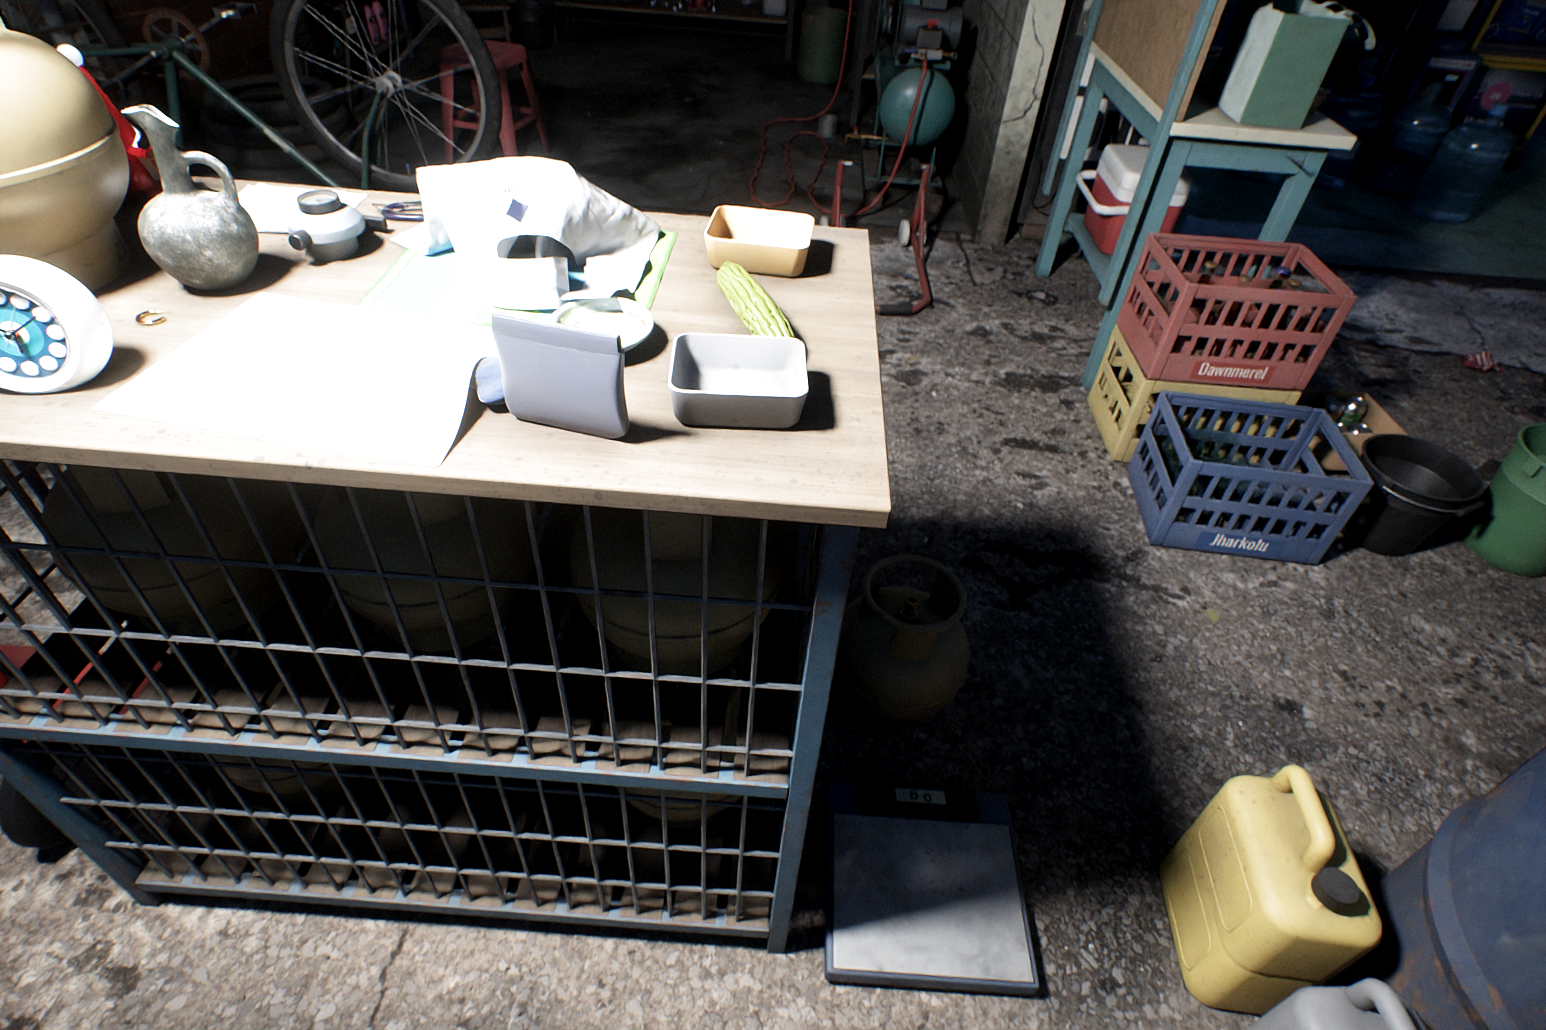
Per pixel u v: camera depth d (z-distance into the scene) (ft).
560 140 12.993
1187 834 4.363
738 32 19.083
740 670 3.976
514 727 3.231
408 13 18.162
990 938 4.154
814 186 12.093
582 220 2.852
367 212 3.206
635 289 2.864
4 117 2.214
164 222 2.465
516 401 2.199
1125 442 7.387
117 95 10.661
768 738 3.270
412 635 3.421
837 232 3.343
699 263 3.053
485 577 2.460
